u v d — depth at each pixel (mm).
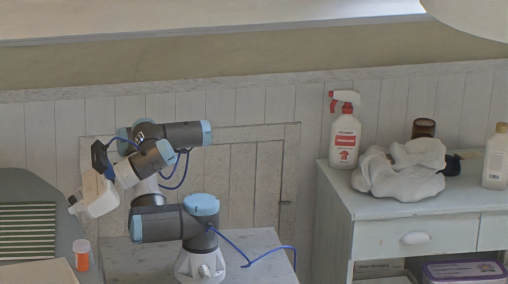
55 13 3298
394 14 3346
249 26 3335
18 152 4166
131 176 3034
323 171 4146
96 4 3308
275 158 4245
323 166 4176
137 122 3120
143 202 3191
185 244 3226
